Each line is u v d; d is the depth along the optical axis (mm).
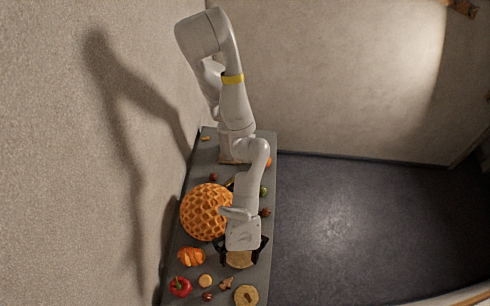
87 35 314
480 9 514
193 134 1086
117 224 484
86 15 295
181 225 869
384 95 1290
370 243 1524
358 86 1288
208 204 746
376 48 1025
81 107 341
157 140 689
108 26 365
